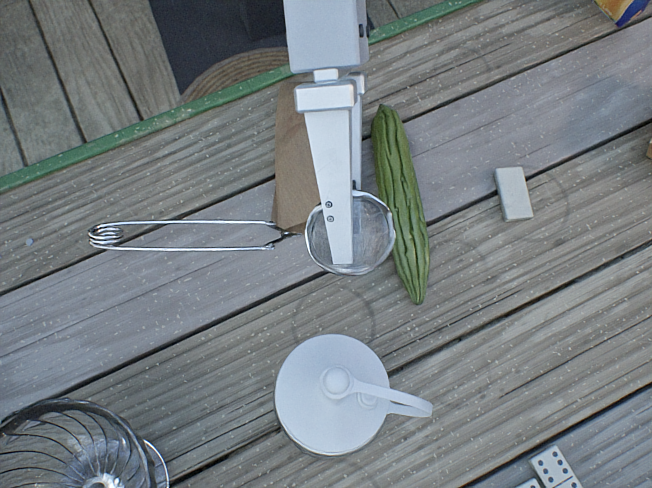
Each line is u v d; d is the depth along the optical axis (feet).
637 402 1.642
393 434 1.602
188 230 1.786
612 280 1.759
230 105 1.935
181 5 4.998
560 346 1.690
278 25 4.816
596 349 1.689
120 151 1.872
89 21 4.975
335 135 0.910
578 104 1.958
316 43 0.887
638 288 1.752
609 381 1.660
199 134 1.897
